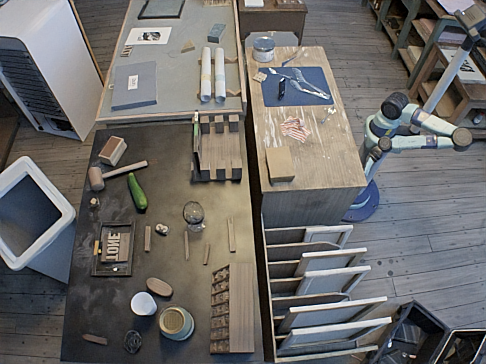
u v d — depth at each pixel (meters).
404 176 2.528
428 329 1.844
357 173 1.472
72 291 1.181
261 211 1.616
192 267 1.246
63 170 2.526
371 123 1.750
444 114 2.553
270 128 1.599
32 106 2.433
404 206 2.389
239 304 1.041
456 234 2.265
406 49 3.139
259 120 1.625
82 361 1.049
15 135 2.707
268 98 1.699
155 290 1.158
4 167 2.535
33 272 2.087
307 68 1.830
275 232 1.614
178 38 1.977
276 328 1.622
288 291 1.695
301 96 1.711
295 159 1.507
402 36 3.008
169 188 1.423
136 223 1.336
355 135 2.732
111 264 1.243
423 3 2.721
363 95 2.987
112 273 1.209
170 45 1.939
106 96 1.713
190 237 1.309
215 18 2.096
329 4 3.843
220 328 1.072
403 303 2.016
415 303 1.791
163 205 1.380
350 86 3.045
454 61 1.282
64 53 2.144
